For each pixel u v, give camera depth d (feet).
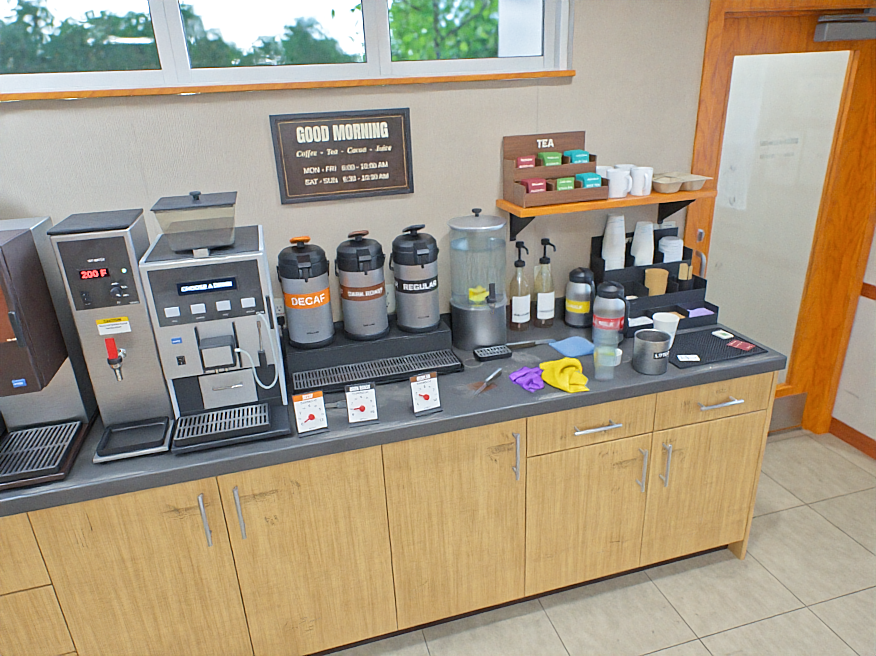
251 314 5.591
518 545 6.877
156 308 5.343
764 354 6.958
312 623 6.461
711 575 7.821
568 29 7.207
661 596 7.541
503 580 7.004
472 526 6.595
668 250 8.060
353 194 7.017
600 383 6.471
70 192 6.282
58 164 6.166
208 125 6.409
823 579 7.691
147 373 5.738
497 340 7.383
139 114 6.204
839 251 9.703
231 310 5.528
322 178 6.883
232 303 5.508
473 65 7.192
